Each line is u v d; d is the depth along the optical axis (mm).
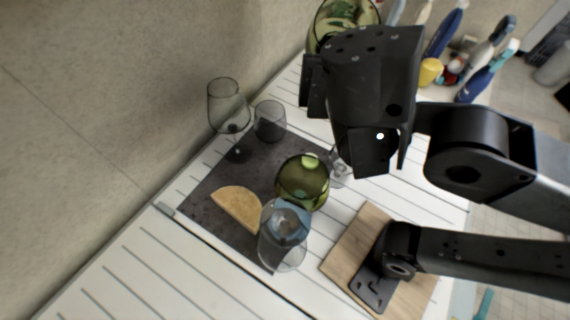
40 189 357
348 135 212
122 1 336
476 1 854
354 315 458
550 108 1626
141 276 479
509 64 1882
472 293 489
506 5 822
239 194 550
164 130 518
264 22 650
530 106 1628
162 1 384
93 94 360
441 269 338
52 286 455
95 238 492
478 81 721
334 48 180
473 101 821
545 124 1525
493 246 303
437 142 197
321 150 663
